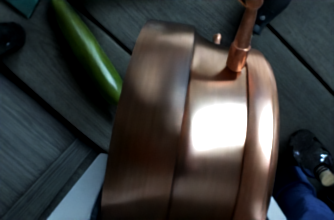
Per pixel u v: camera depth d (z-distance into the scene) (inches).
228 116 3.46
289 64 14.25
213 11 13.85
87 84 15.78
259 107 3.49
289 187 14.43
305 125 15.17
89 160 16.95
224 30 14.09
